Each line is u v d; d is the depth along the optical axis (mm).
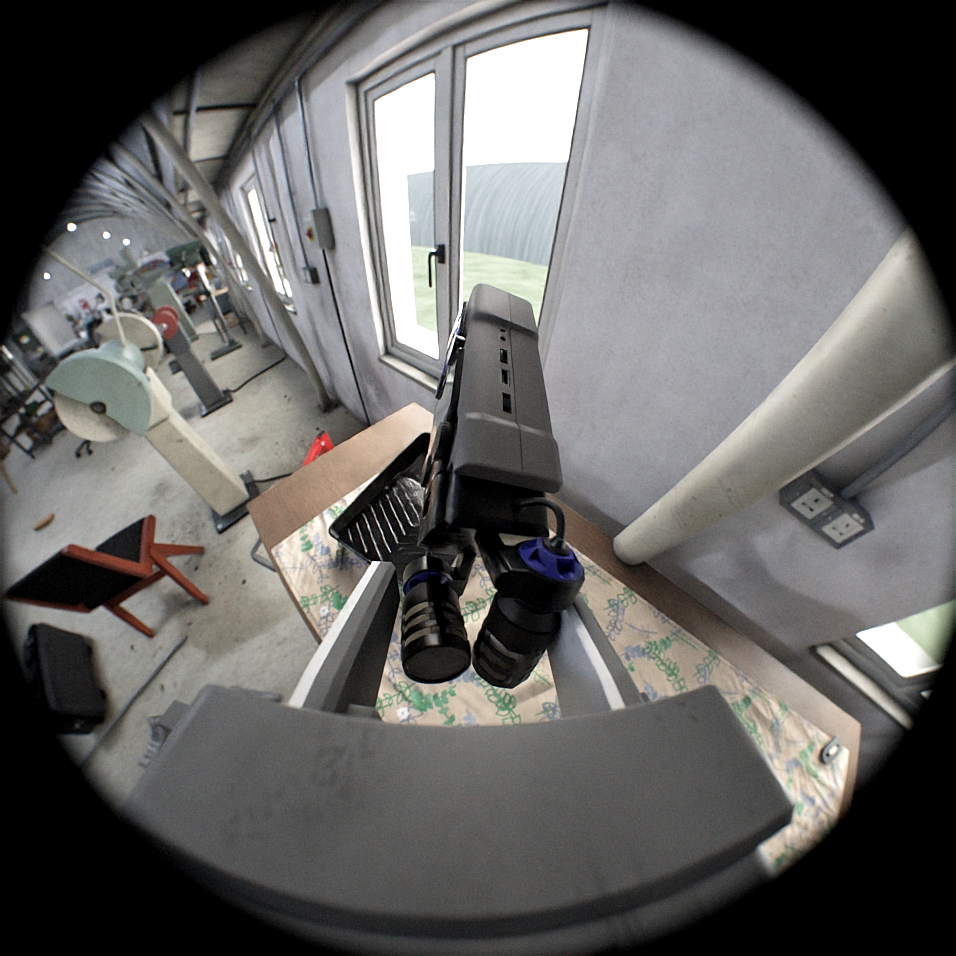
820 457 157
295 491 629
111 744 483
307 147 621
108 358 457
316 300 1421
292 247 1240
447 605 89
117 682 680
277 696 883
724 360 381
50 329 1797
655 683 395
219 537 1342
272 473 1702
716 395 424
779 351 304
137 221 6050
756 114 130
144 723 619
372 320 1117
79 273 376
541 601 65
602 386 598
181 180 1117
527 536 86
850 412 115
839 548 313
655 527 415
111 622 853
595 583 528
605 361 556
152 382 811
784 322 277
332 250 993
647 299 418
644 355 487
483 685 399
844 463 289
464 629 85
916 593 211
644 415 562
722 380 402
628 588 521
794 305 253
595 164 315
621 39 142
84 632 751
